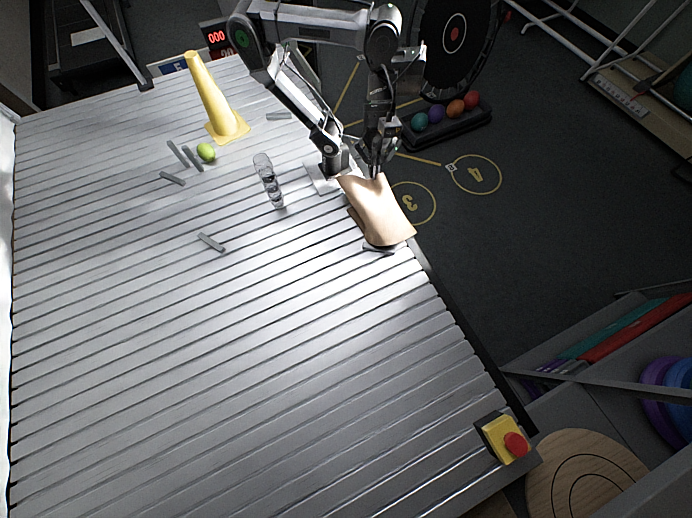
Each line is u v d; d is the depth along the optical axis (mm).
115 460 525
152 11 2555
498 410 554
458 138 1862
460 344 596
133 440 537
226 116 795
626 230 1563
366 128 545
